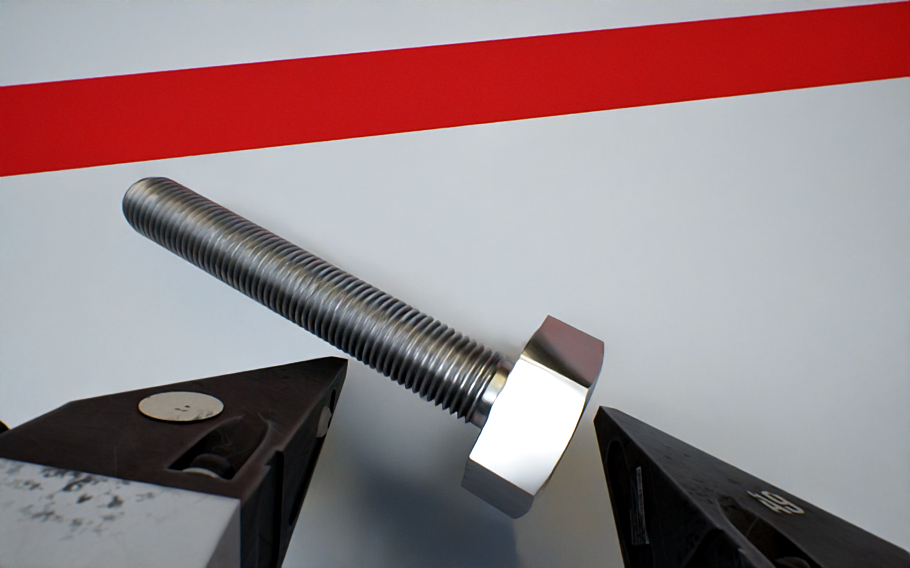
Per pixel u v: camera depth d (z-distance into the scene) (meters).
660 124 0.187
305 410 0.082
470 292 0.167
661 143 0.185
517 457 0.092
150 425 0.067
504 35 0.192
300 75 0.182
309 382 0.096
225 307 0.161
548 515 0.153
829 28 0.201
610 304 0.169
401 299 0.166
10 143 0.170
